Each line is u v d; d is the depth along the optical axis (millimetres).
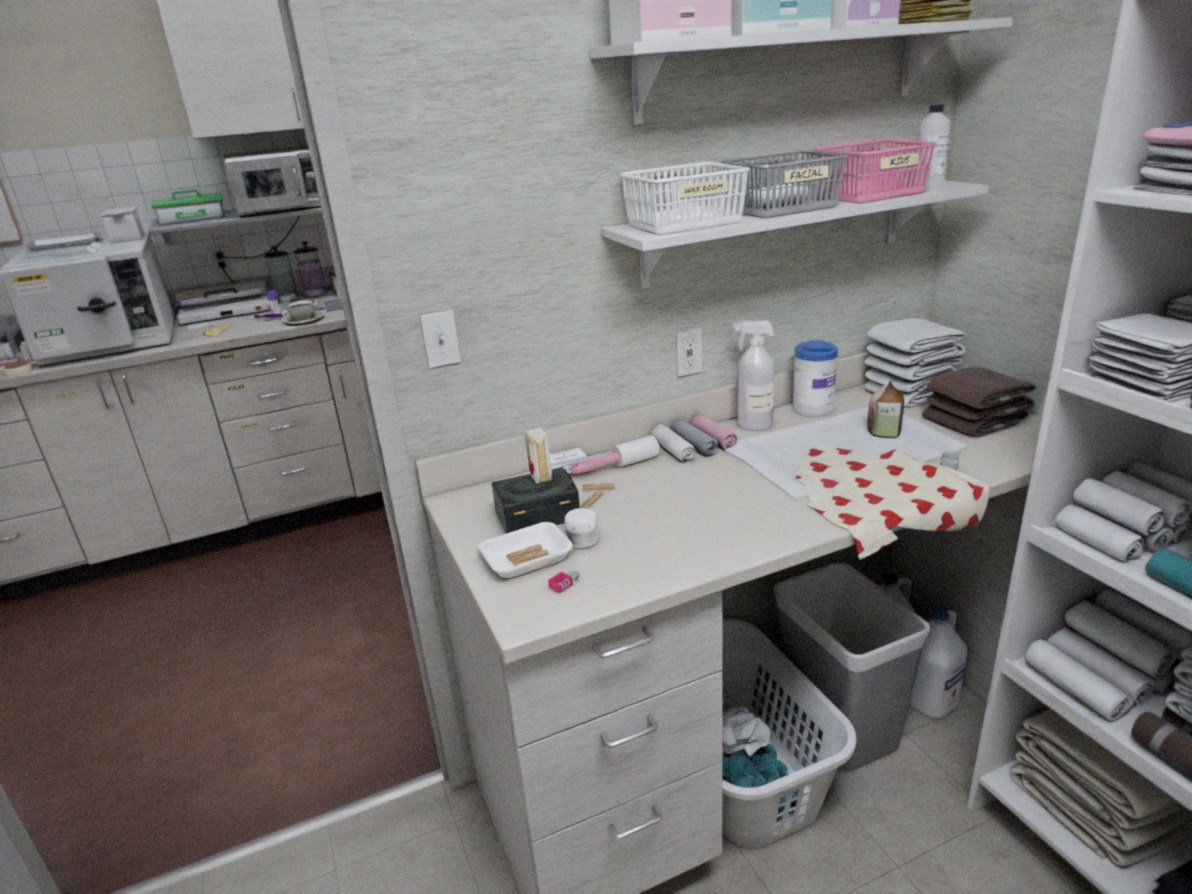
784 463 1810
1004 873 1842
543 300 1741
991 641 2245
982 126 1941
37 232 3147
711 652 1546
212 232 3397
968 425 1872
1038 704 1925
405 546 1820
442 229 1595
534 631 1335
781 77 1774
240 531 3424
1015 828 1944
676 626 1480
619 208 1733
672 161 1743
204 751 2351
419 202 1558
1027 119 1829
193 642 2822
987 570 2196
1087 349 1489
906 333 2013
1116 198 1312
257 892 1927
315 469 3388
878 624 2175
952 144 2033
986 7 1857
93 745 2404
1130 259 1442
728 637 2318
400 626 2825
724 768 2047
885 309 2158
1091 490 1585
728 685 2356
